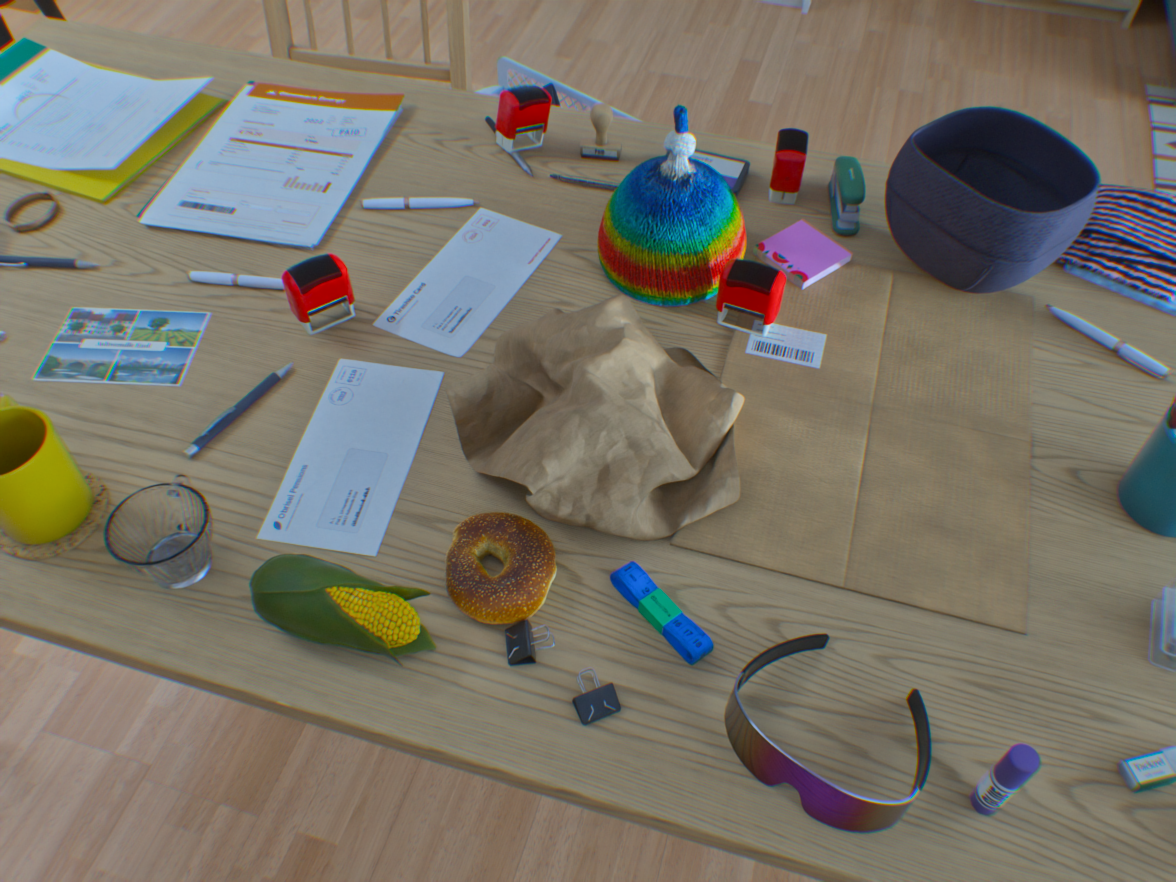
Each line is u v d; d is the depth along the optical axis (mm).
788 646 758
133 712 1514
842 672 763
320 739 1489
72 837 1395
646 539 831
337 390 947
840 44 2808
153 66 1321
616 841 1397
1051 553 835
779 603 802
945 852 678
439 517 854
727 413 876
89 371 961
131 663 779
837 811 674
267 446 903
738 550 831
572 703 746
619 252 1004
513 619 776
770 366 968
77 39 1365
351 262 1068
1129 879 667
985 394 946
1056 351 989
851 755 721
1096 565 827
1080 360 981
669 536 843
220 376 959
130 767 1460
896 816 672
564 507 815
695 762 717
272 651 772
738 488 845
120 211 1122
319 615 736
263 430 916
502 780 728
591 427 805
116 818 1412
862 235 1103
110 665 1564
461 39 1631
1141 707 747
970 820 692
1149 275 1035
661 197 971
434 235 1098
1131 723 738
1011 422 924
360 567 821
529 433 823
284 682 755
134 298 1029
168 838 1395
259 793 1436
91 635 779
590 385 835
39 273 1053
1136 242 1051
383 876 1364
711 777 710
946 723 738
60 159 1174
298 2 2943
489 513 832
